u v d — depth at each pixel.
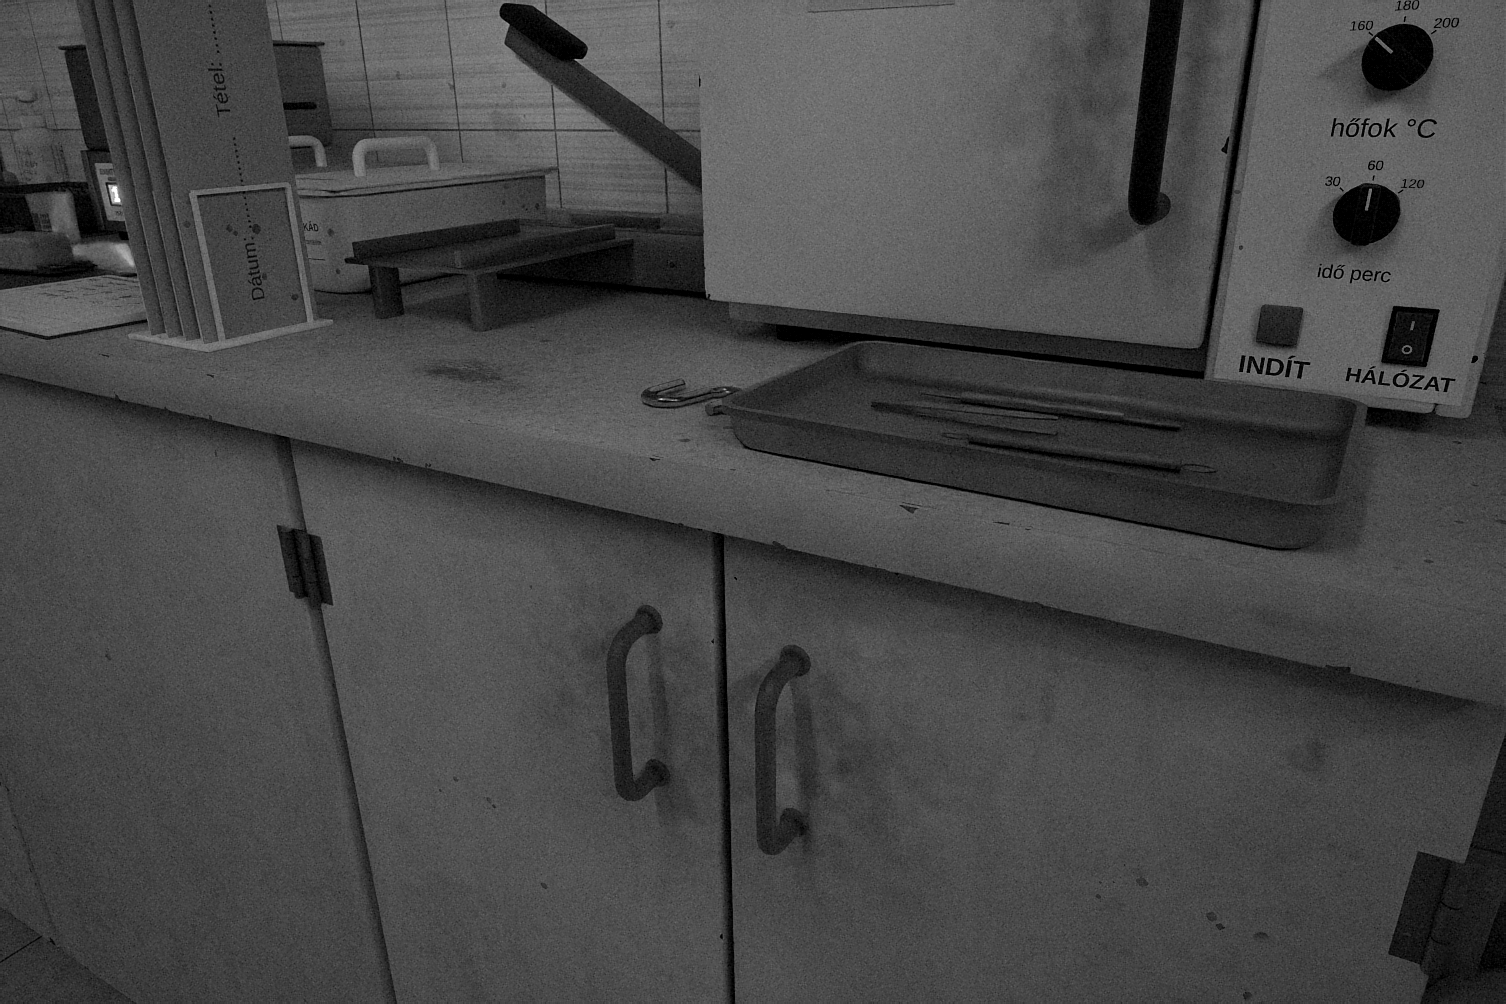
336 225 0.841
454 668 0.630
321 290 0.878
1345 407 0.459
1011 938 0.481
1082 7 0.487
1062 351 0.578
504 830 0.660
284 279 0.718
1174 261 0.503
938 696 0.457
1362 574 0.343
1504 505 0.398
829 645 0.478
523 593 0.574
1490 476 0.428
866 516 0.416
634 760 0.574
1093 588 0.377
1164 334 0.516
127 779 0.936
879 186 0.569
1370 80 0.432
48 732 0.996
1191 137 0.482
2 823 1.155
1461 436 0.478
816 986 0.559
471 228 0.827
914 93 0.542
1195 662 0.392
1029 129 0.518
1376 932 0.391
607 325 0.734
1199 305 0.504
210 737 0.825
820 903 0.537
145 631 0.821
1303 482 0.413
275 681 0.744
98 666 0.888
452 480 0.573
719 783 0.547
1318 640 0.342
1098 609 0.378
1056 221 0.526
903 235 0.571
